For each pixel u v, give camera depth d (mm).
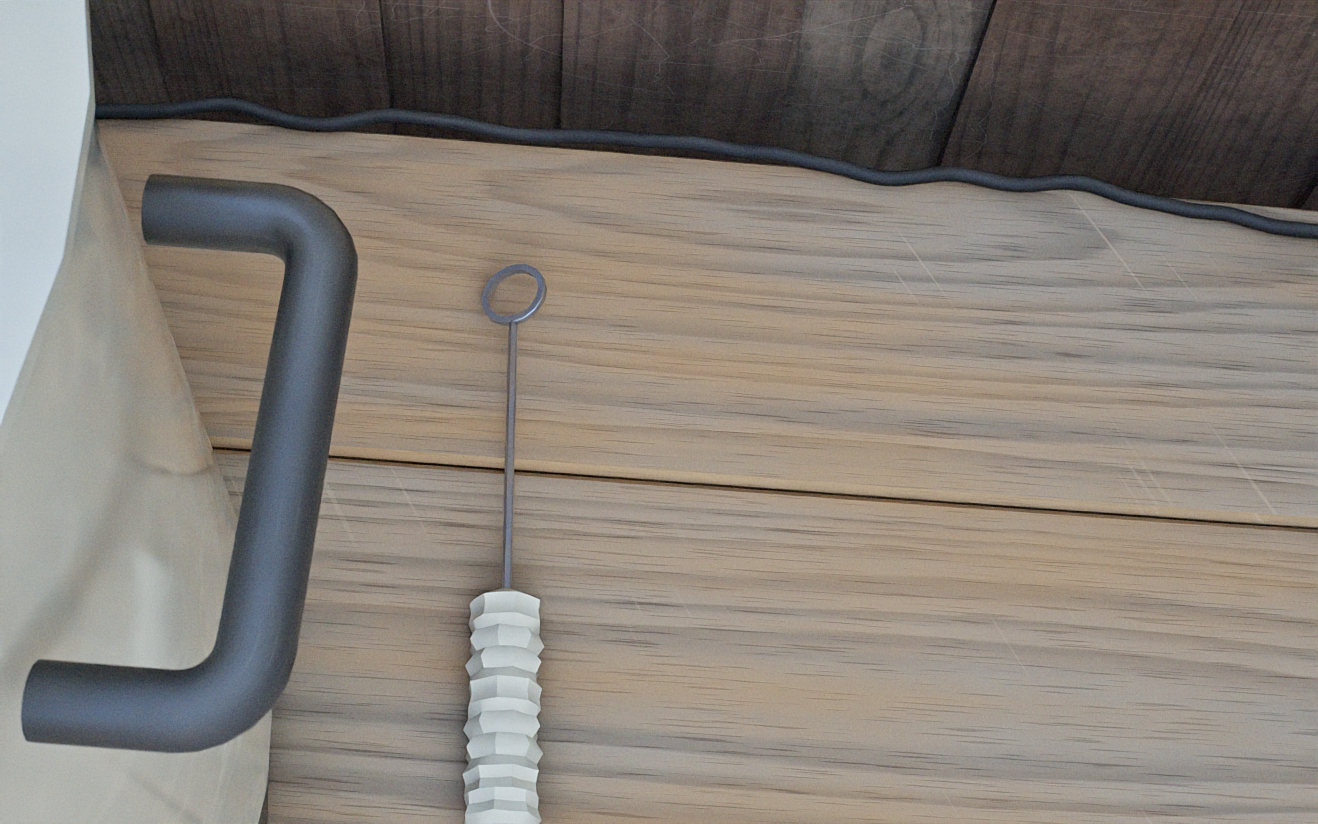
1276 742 628
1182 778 619
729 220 727
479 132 735
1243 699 635
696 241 721
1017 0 778
